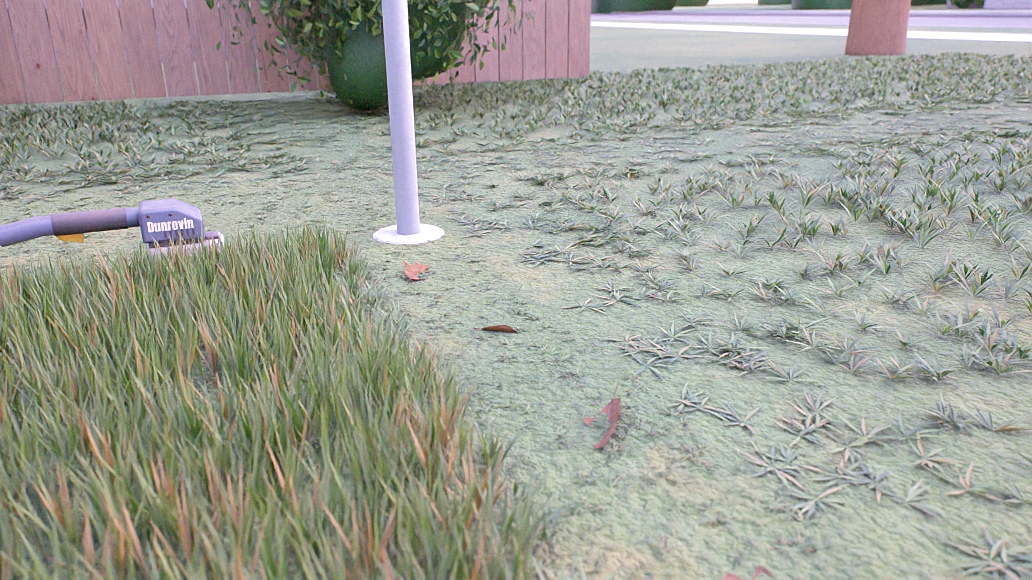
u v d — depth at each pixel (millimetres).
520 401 927
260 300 1091
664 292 1274
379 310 1166
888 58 5927
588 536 691
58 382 898
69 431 798
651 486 761
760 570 648
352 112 3491
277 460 813
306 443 777
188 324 994
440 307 1218
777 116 3154
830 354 1046
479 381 977
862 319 1143
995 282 1251
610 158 2394
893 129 2843
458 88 4232
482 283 1320
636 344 1090
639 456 812
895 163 2164
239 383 848
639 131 2864
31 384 906
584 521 711
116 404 803
